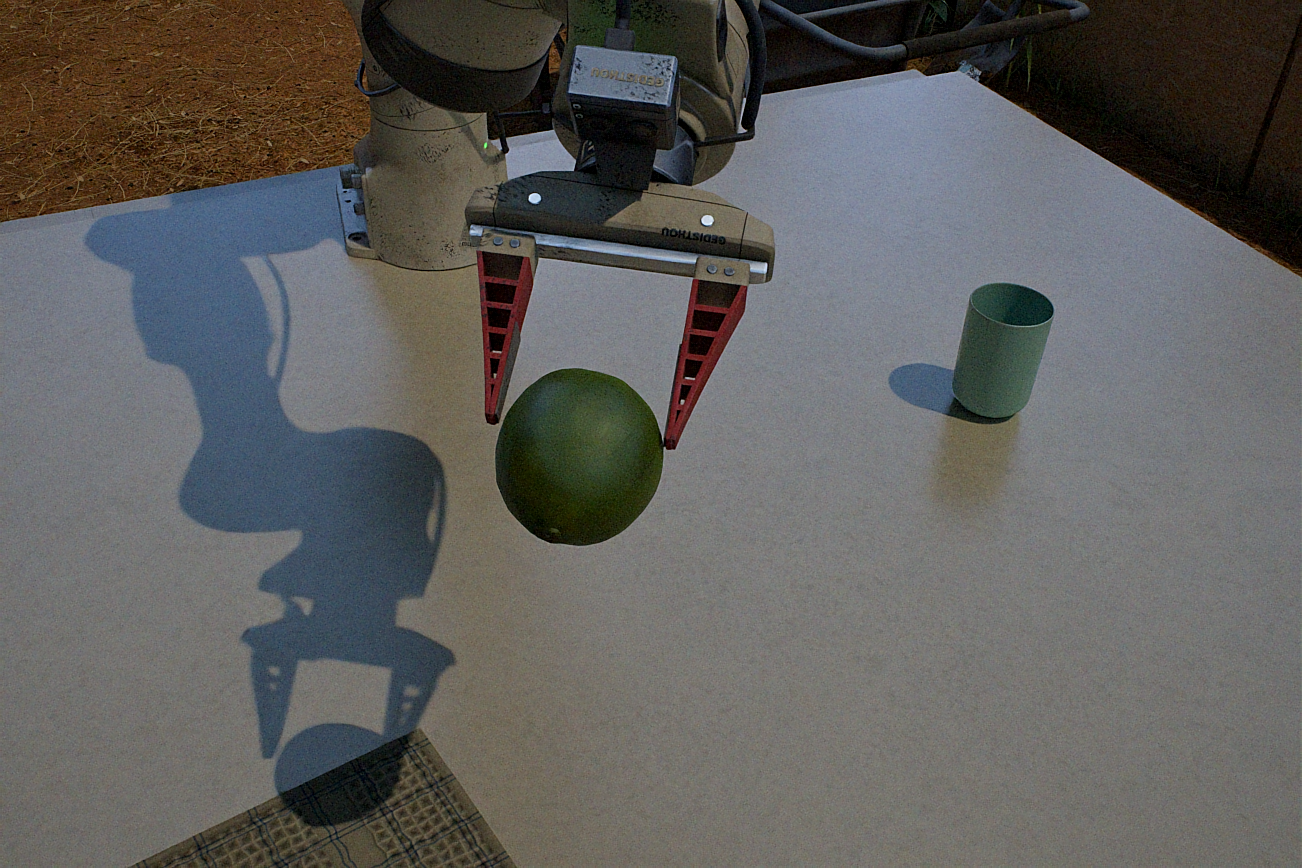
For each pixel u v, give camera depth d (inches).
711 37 21.38
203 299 47.50
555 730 32.54
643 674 34.14
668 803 30.96
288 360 44.70
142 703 32.61
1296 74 123.88
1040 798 31.57
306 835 29.66
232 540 37.46
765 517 39.33
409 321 46.97
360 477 39.95
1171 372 46.62
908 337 47.65
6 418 41.45
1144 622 36.52
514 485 20.21
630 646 34.90
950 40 92.39
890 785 31.67
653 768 31.75
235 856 29.15
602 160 21.74
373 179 48.57
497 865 29.27
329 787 30.73
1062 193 57.54
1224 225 127.00
